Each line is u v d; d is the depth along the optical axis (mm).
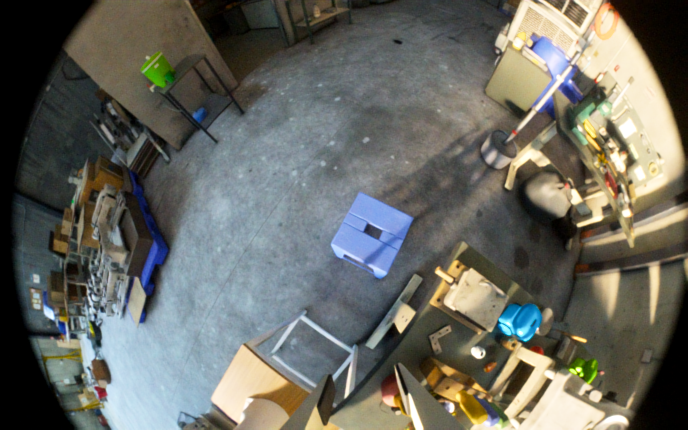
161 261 1280
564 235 1048
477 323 330
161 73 701
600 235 791
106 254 717
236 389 444
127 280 1064
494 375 348
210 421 742
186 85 1199
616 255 544
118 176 1350
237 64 1935
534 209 1121
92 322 1042
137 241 1028
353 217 810
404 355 394
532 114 755
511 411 206
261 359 477
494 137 1157
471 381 336
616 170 409
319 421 56
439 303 399
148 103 933
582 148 484
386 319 1070
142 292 1100
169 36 634
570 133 506
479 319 331
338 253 1001
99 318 1133
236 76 1834
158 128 1206
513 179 1205
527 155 1045
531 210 1158
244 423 304
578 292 896
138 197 1388
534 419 129
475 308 338
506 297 334
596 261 790
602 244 762
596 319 548
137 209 1264
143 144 1380
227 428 784
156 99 990
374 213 807
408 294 1071
